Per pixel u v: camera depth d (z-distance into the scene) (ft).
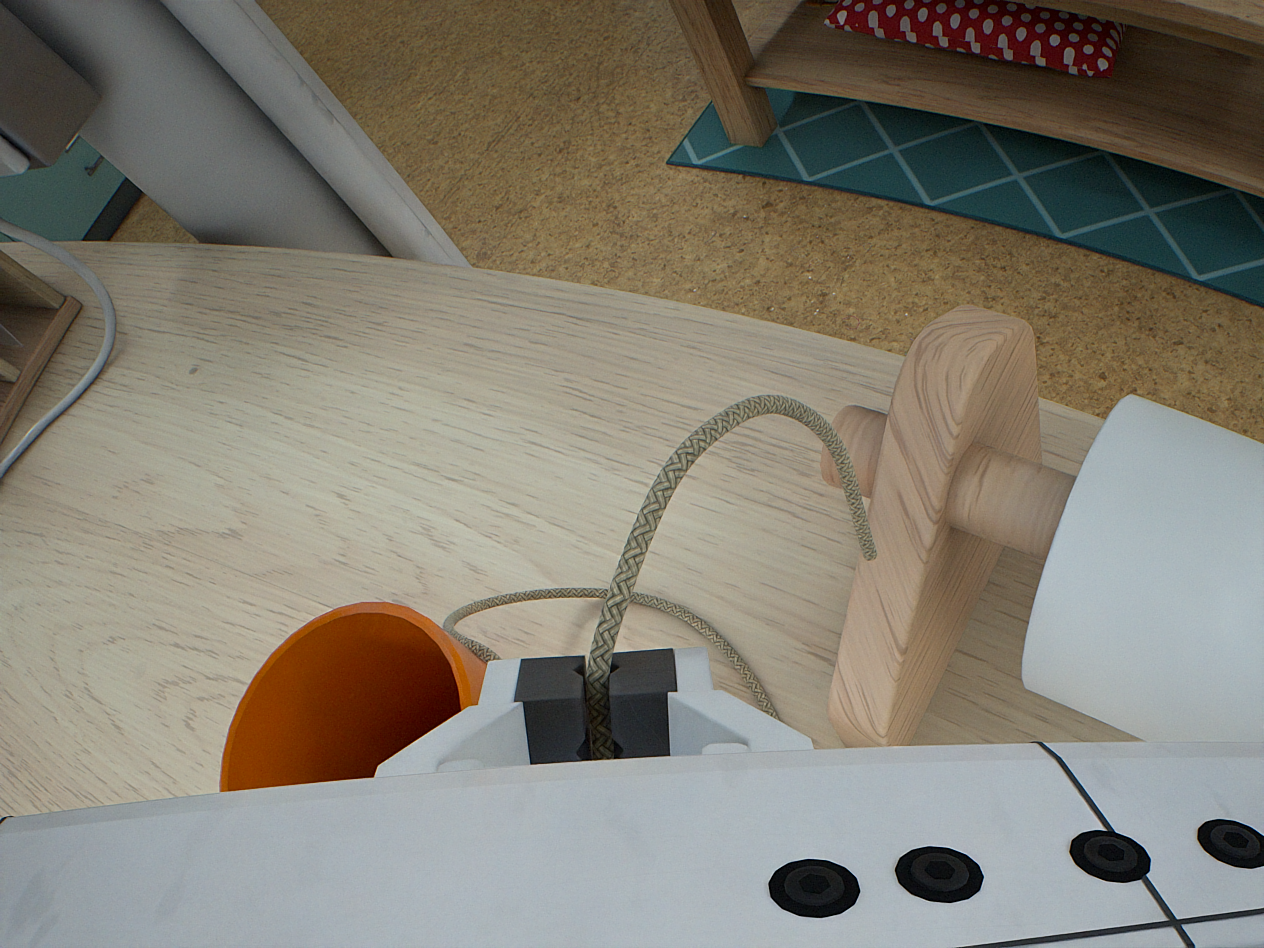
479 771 0.378
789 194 4.504
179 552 1.325
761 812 0.353
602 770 0.374
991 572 1.003
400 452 1.231
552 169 4.938
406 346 1.258
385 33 5.624
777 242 4.482
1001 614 1.003
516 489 1.173
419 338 1.253
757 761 0.379
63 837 0.348
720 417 0.505
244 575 1.279
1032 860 0.334
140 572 1.344
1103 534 0.677
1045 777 0.370
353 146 1.387
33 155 1.034
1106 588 0.689
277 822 0.351
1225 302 3.868
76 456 1.440
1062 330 4.055
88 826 0.353
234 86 1.212
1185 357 3.896
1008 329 0.744
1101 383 3.984
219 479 1.322
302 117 1.274
